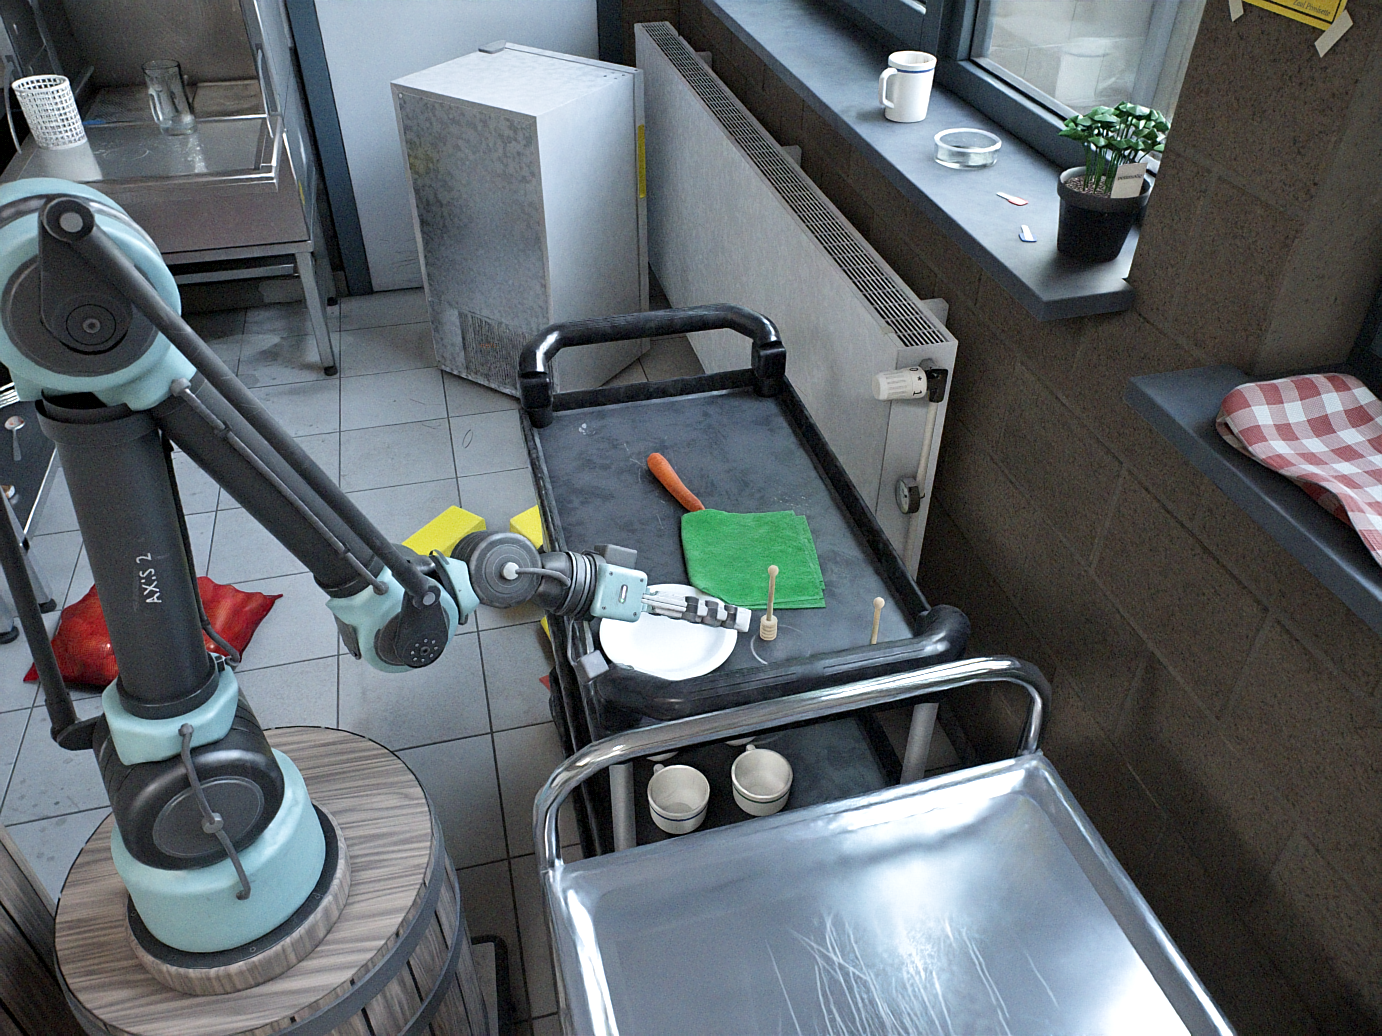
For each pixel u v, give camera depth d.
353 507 0.811
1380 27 0.997
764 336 1.691
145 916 0.964
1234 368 1.223
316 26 3.184
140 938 0.989
